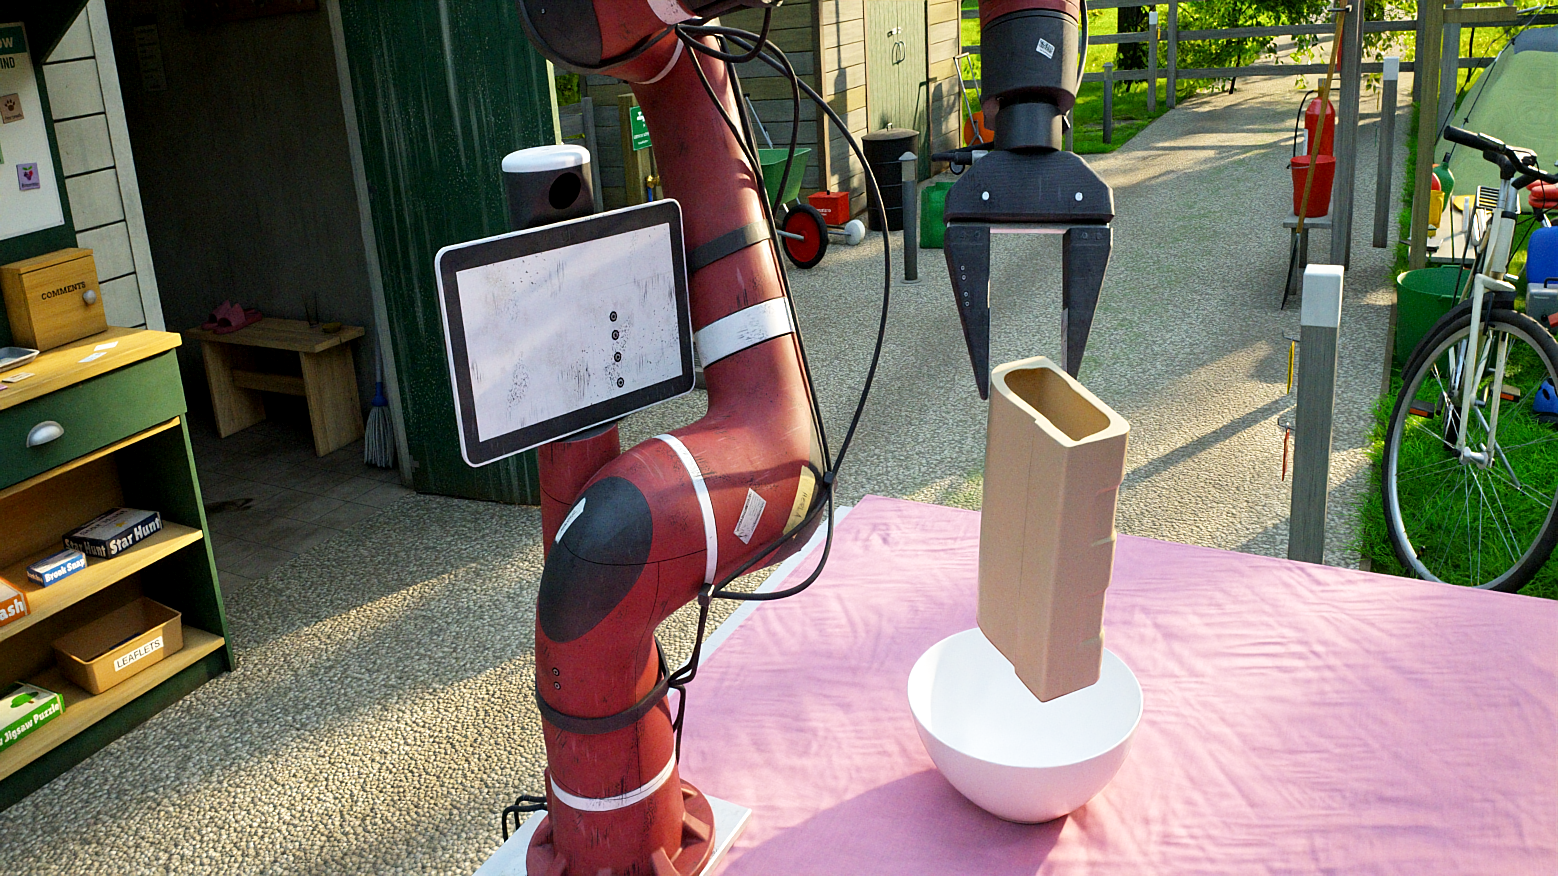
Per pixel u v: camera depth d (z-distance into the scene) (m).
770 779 1.327
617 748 1.120
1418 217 5.127
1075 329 0.933
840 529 1.907
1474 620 1.488
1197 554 1.721
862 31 9.023
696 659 1.113
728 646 1.601
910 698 1.260
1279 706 1.367
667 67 1.125
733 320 1.123
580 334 1.060
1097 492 0.853
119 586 3.595
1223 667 1.450
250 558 4.268
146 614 3.555
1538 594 3.178
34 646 3.367
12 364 3.048
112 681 3.259
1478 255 3.755
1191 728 1.344
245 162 5.420
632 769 1.135
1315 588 1.602
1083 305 0.933
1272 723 1.339
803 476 1.114
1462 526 3.547
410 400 4.561
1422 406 3.631
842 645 1.575
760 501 1.079
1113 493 0.862
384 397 4.996
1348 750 1.281
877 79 9.364
